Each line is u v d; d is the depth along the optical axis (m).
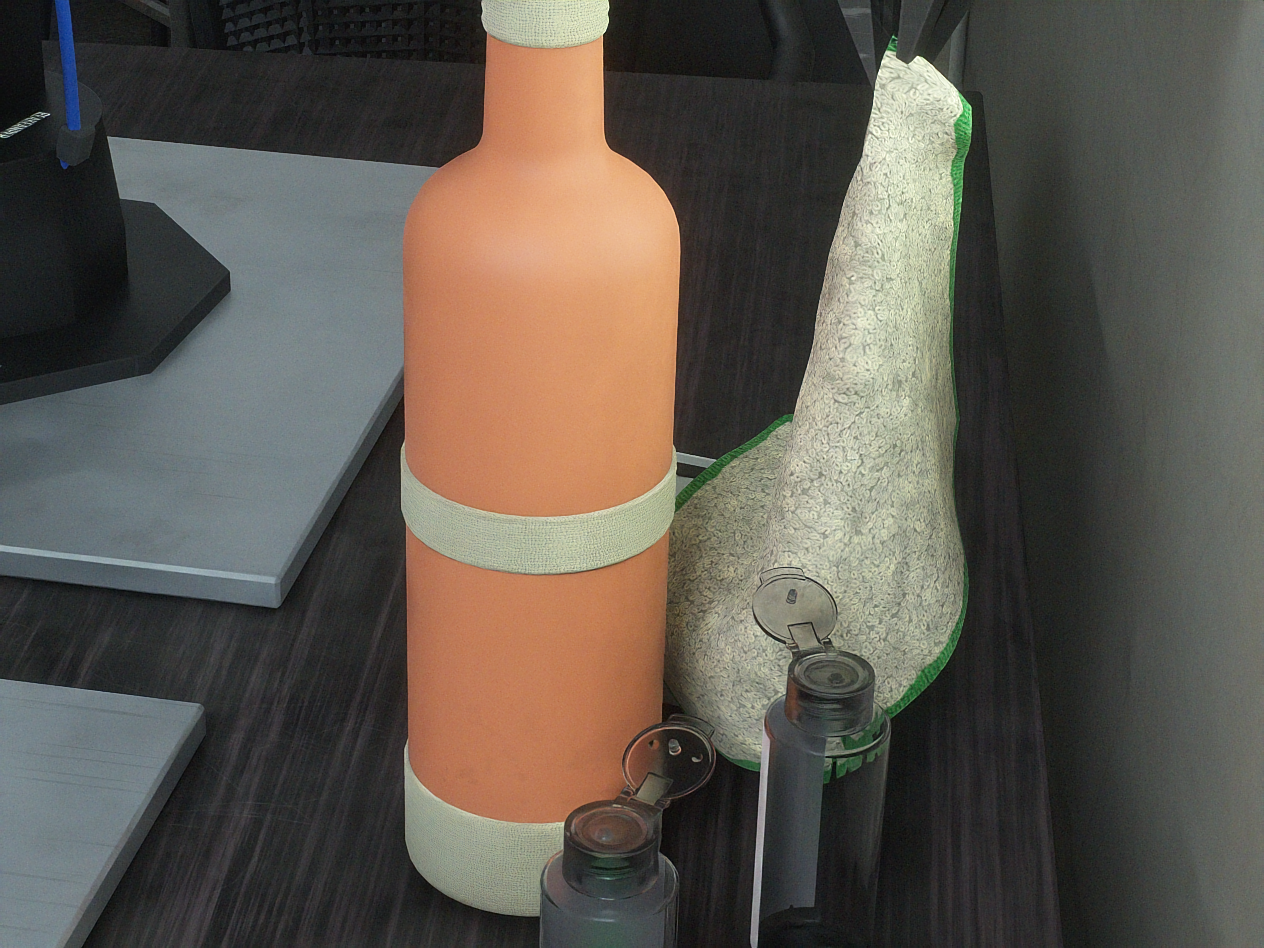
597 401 0.725
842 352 0.787
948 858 0.835
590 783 0.782
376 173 1.282
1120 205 1.251
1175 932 0.945
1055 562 1.448
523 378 0.718
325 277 1.175
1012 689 0.922
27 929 0.771
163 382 1.080
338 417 1.058
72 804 0.825
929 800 0.863
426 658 0.776
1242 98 0.914
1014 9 2.015
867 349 0.786
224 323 1.131
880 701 0.822
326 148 1.344
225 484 1.007
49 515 0.982
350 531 1.005
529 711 0.766
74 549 0.961
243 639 0.936
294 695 0.906
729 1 2.620
